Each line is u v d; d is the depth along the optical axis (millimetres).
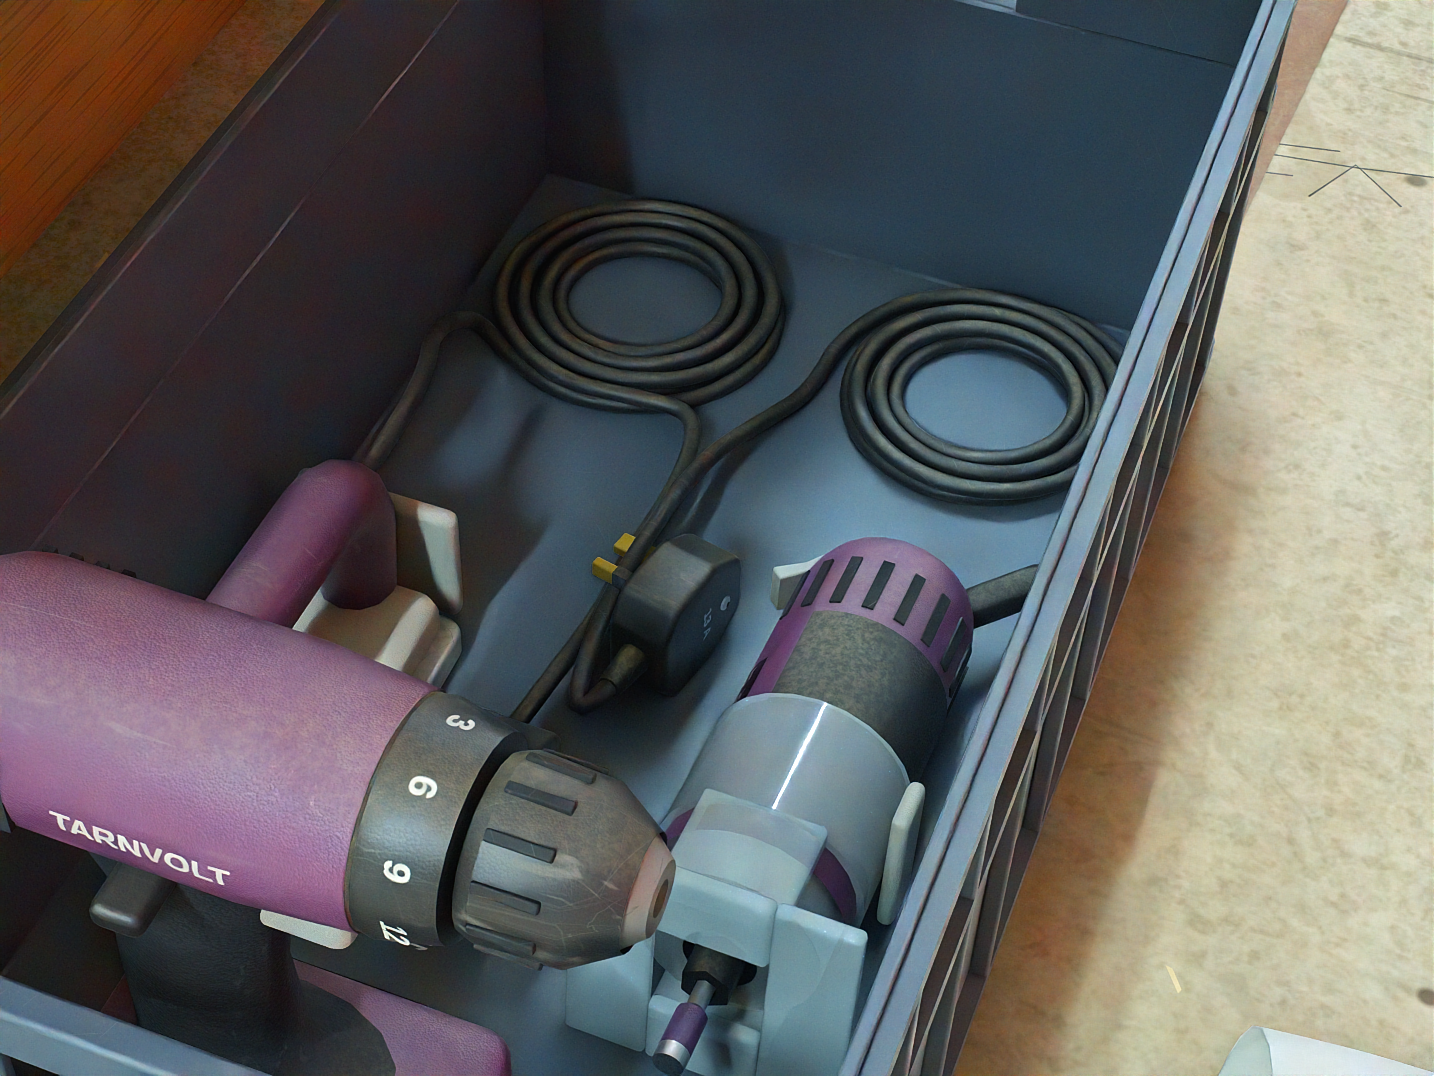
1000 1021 789
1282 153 1094
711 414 955
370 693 535
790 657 787
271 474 865
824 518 919
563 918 519
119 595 551
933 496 925
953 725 854
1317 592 917
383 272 909
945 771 841
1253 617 908
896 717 777
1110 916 817
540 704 826
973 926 741
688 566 838
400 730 530
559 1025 769
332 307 873
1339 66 1139
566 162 1041
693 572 836
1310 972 805
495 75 960
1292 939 813
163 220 736
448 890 527
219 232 772
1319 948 811
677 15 966
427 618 840
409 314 946
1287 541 935
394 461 933
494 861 520
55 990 772
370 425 941
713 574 838
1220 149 780
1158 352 715
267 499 868
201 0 781
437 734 529
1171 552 929
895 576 813
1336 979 803
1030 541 914
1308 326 1017
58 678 536
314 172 826
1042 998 795
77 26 715
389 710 532
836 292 1005
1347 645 900
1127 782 855
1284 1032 714
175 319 760
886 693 779
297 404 869
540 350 964
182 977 606
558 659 838
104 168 1063
